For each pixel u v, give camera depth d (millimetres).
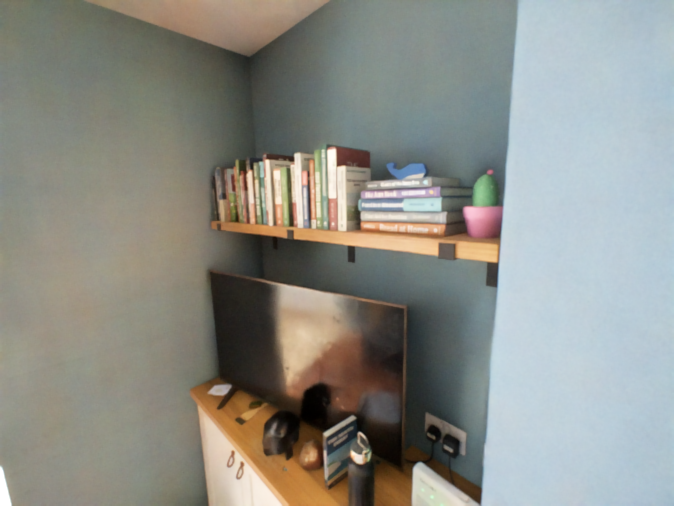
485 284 883
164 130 1340
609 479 407
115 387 1318
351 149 889
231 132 1551
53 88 1083
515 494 500
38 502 1180
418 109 954
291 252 1549
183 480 1577
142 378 1388
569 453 436
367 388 997
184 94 1380
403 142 1008
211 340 1599
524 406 471
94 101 1165
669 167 330
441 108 902
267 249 1710
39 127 1069
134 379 1366
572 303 409
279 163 1109
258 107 1577
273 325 1212
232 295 1335
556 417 442
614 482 404
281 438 1049
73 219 1160
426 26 900
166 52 1313
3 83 1000
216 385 1538
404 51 960
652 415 368
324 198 901
